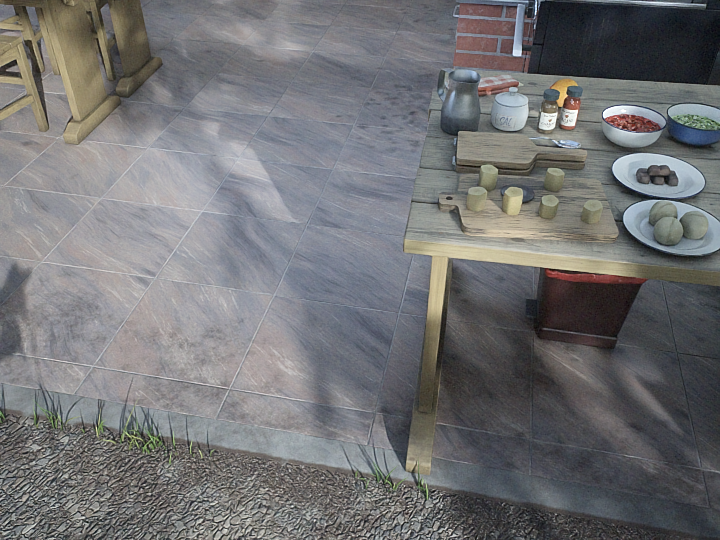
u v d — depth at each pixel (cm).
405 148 330.1
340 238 272.9
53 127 344.2
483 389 211.9
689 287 250.4
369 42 436.5
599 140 174.7
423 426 191.3
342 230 277.1
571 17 231.2
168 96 373.2
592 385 213.5
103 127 344.7
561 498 182.7
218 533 174.5
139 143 332.3
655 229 139.8
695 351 225.2
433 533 174.7
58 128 343.4
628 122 172.5
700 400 209.2
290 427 200.2
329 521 177.1
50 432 198.8
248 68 403.5
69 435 198.0
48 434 198.3
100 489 184.3
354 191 300.0
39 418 202.7
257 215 285.2
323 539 173.3
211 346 225.8
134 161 318.9
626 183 155.7
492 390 211.6
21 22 378.0
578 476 188.0
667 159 164.2
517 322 235.4
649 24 227.8
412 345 226.5
